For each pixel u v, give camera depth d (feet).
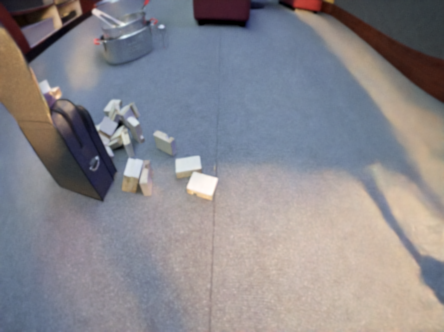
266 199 1.544
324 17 5.516
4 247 1.252
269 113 2.167
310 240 1.327
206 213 1.494
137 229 1.426
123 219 1.474
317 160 1.756
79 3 6.283
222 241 1.364
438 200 1.387
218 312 1.093
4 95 0.877
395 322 0.897
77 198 1.588
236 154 1.826
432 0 2.656
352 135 1.952
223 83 2.558
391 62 3.467
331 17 5.726
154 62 3.062
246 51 3.194
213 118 2.135
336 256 1.235
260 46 3.344
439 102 2.498
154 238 1.386
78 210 1.517
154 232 1.413
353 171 1.664
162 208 1.527
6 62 0.690
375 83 2.758
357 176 1.628
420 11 2.795
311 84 2.560
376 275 1.092
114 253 1.314
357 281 1.100
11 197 1.581
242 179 1.663
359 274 1.126
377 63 3.383
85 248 1.324
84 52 3.927
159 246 1.351
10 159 1.945
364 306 0.985
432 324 0.885
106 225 1.443
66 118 1.064
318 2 5.256
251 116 2.140
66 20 5.937
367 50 3.848
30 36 4.501
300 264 1.234
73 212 1.505
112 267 1.253
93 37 4.666
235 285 1.187
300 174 1.671
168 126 2.085
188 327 1.041
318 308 1.045
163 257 1.305
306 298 1.096
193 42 3.515
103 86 2.727
